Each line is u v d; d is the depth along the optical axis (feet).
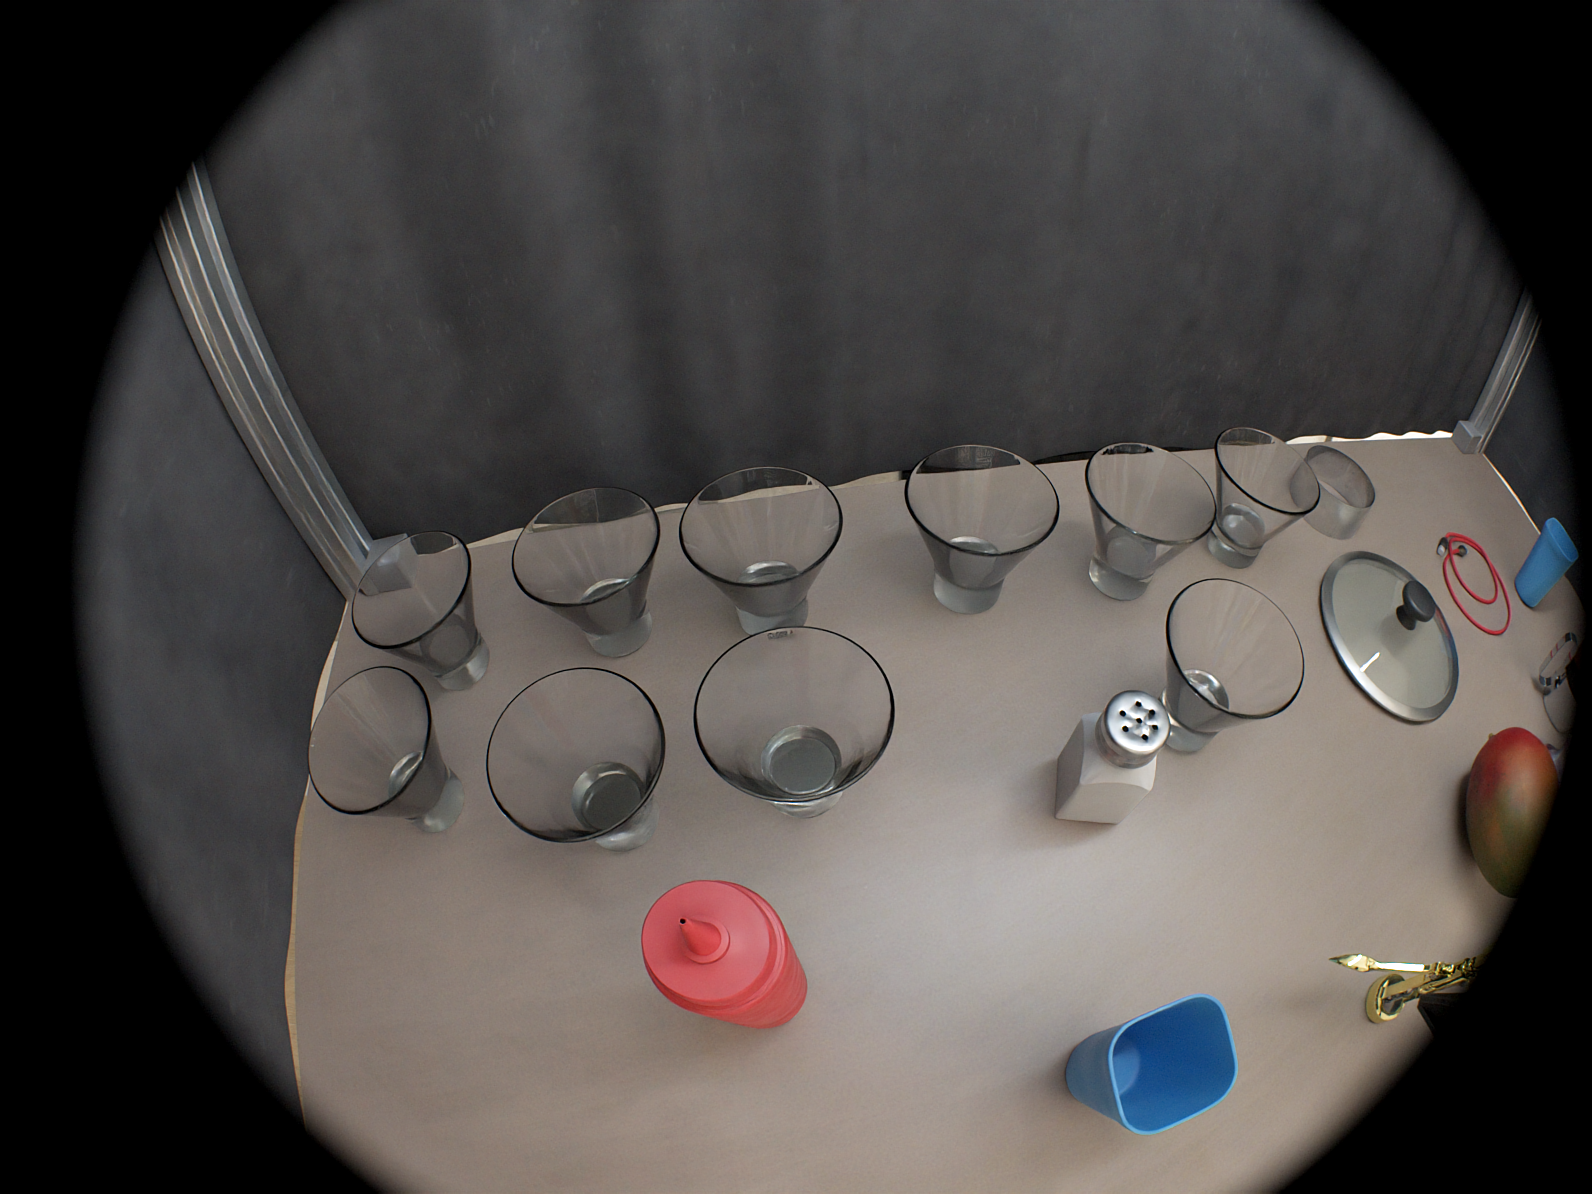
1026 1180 0.821
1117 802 1.196
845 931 1.181
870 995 1.097
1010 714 1.465
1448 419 2.135
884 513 1.853
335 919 1.116
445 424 1.530
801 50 1.012
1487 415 1.950
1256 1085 0.858
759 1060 1.016
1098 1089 0.765
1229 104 1.110
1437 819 1.145
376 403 1.398
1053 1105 0.921
